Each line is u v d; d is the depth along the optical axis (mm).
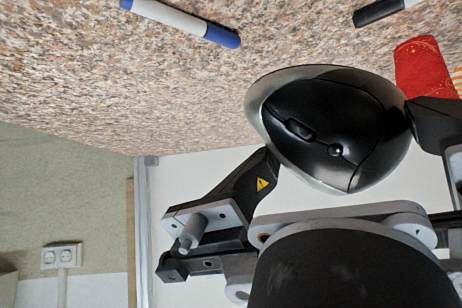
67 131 637
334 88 136
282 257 73
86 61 361
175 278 132
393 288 58
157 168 1010
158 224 976
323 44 373
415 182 849
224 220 123
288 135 144
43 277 1111
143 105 524
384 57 425
